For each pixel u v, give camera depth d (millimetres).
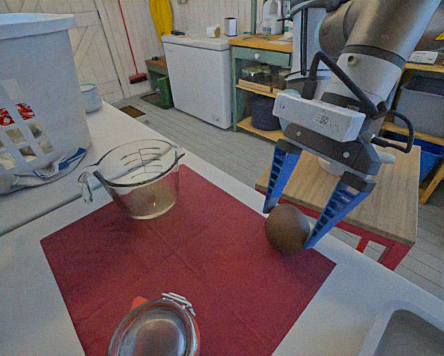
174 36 2447
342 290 284
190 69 2447
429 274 1211
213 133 2511
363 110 239
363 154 237
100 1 2759
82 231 374
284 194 518
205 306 276
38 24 370
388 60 223
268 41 1808
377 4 220
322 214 273
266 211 344
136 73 3370
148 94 3513
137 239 357
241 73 2184
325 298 277
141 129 647
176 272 312
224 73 2170
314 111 223
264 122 2237
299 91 456
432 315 257
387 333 242
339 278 295
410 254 1305
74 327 265
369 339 221
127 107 3195
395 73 230
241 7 2312
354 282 290
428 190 1519
